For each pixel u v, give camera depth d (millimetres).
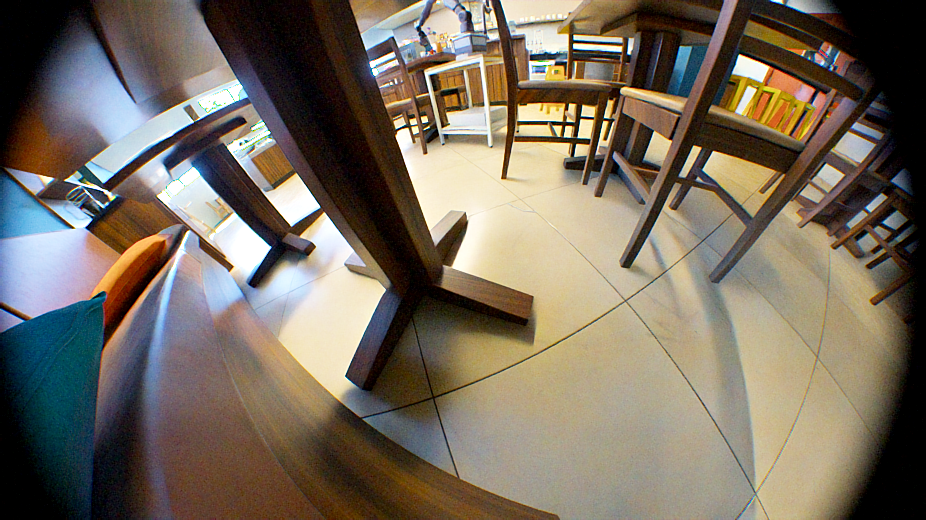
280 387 244
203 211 2720
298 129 180
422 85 1440
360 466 173
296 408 218
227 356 201
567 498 224
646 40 338
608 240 579
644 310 409
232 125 478
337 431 228
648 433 248
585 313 452
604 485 219
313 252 900
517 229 695
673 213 589
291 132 174
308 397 279
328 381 467
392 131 254
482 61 832
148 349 60
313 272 792
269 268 918
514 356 431
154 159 231
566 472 256
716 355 272
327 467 140
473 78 2431
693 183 386
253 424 89
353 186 287
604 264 526
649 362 332
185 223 743
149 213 521
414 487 176
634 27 308
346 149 245
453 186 998
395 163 281
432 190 1015
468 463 307
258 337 381
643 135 597
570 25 467
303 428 183
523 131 1504
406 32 3221
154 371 52
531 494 246
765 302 267
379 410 403
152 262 226
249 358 252
